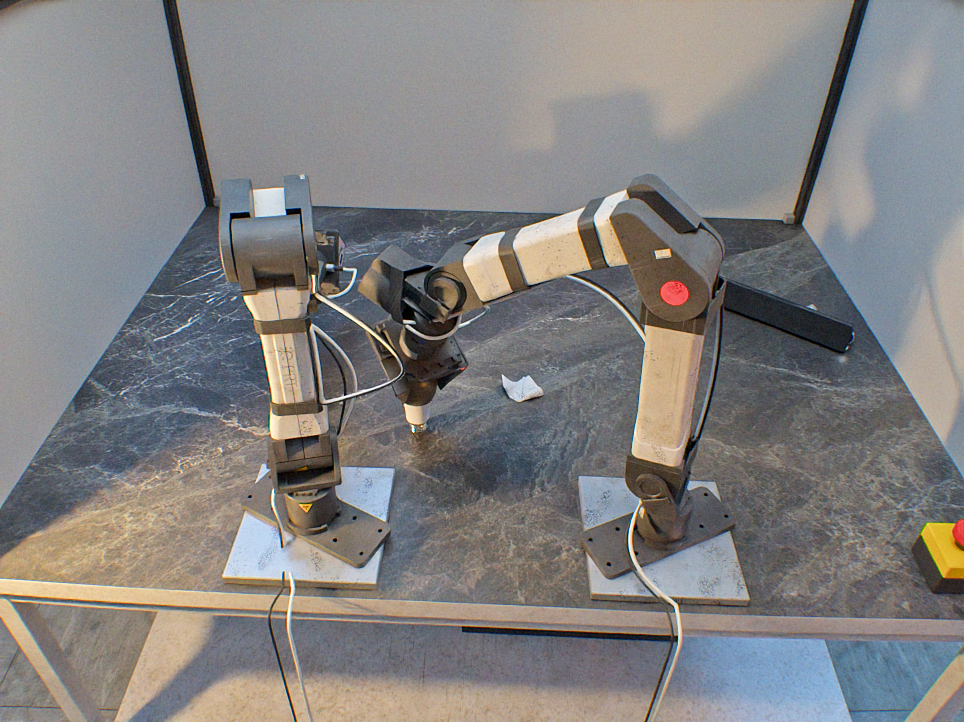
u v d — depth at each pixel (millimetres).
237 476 1034
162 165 1446
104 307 1246
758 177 1598
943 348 1106
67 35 1093
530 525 972
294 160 1619
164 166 1456
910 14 1212
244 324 1319
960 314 1066
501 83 1499
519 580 906
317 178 1643
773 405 1165
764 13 1394
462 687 1355
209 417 1128
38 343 1060
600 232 706
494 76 1491
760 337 1306
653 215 683
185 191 1561
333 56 1480
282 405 830
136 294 1359
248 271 728
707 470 1054
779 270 1486
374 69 1492
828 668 1387
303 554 915
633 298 1400
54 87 1068
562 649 1416
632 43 1441
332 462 891
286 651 1406
